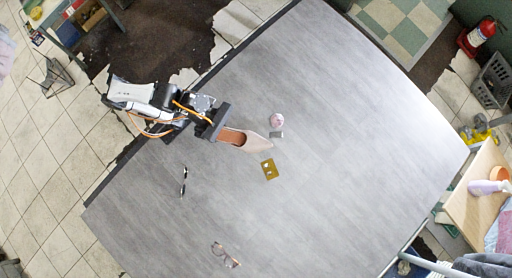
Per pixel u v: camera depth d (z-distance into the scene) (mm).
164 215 1273
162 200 1282
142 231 1262
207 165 1304
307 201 1283
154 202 1281
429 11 2420
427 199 1282
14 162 2206
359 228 1266
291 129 1327
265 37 1389
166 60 2334
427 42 2367
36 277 2058
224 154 1311
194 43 2354
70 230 2130
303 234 1264
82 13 1972
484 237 1254
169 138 1310
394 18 2397
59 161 2211
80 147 2228
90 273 2082
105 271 2088
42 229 2125
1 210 2139
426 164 1305
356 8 2404
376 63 1374
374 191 1289
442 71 2337
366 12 2400
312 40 1388
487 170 1305
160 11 2397
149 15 2392
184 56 2340
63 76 2195
